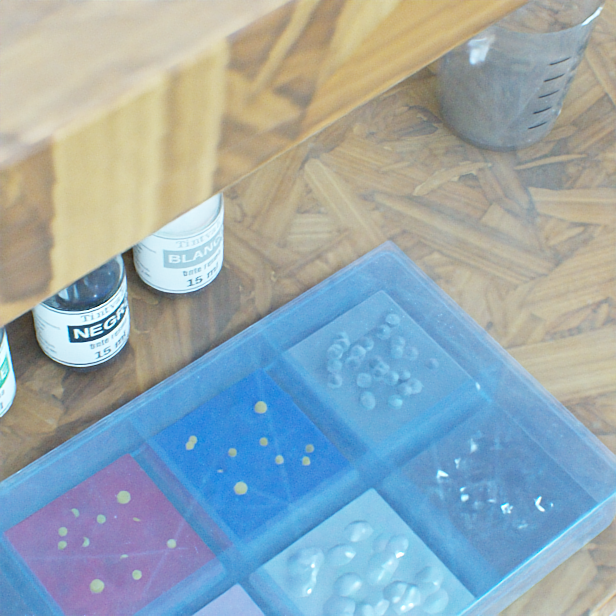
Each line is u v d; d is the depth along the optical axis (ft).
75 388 1.342
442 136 1.550
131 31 0.355
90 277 1.294
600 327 1.416
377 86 0.421
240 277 1.426
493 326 1.409
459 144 1.545
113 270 1.299
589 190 1.517
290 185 1.498
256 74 0.375
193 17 0.359
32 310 1.311
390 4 0.398
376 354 1.349
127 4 0.361
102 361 1.338
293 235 1.460
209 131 0.377
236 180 0.403
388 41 0.409
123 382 1.349
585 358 1.394
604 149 1.552
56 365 1.355
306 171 1.511
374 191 1.500
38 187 0.344
